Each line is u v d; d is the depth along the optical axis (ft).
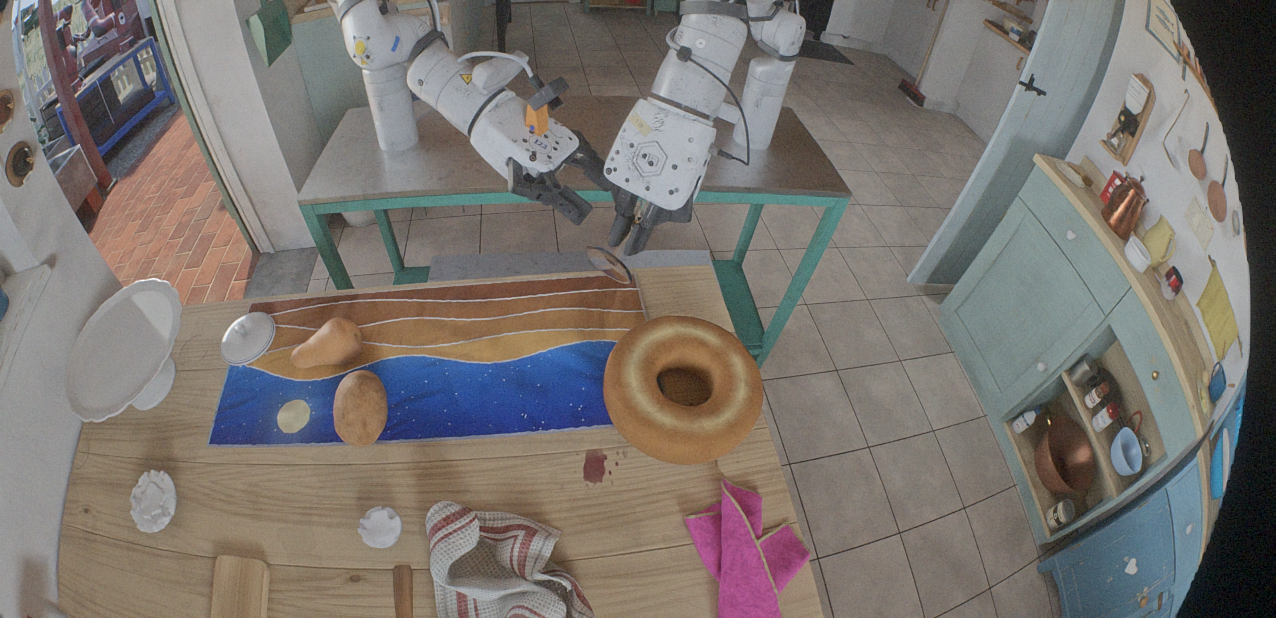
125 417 1.911
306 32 4.895
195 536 1.615
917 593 3.626
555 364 2.307
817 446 4.659
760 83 3.146
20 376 1.369
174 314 1.959
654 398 1.954
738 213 6.915
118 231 6.386
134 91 10.856
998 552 3.777
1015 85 8.035
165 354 1.802
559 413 2.145
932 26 10.251
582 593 1.608
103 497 1.607
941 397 5.042
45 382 1.591
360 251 6.126
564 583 1.593
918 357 5.417
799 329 5.612
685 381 2.279
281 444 1.950
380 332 2.373
